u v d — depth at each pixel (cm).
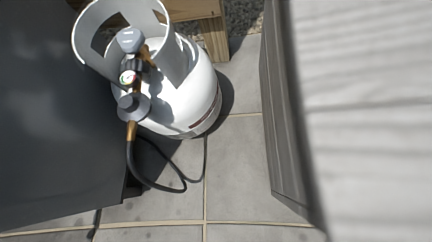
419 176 14.1
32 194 39.5
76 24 40.7
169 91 47.3
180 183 73.9
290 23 20.3
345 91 16.5
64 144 45.3
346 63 17.2
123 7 44.8
